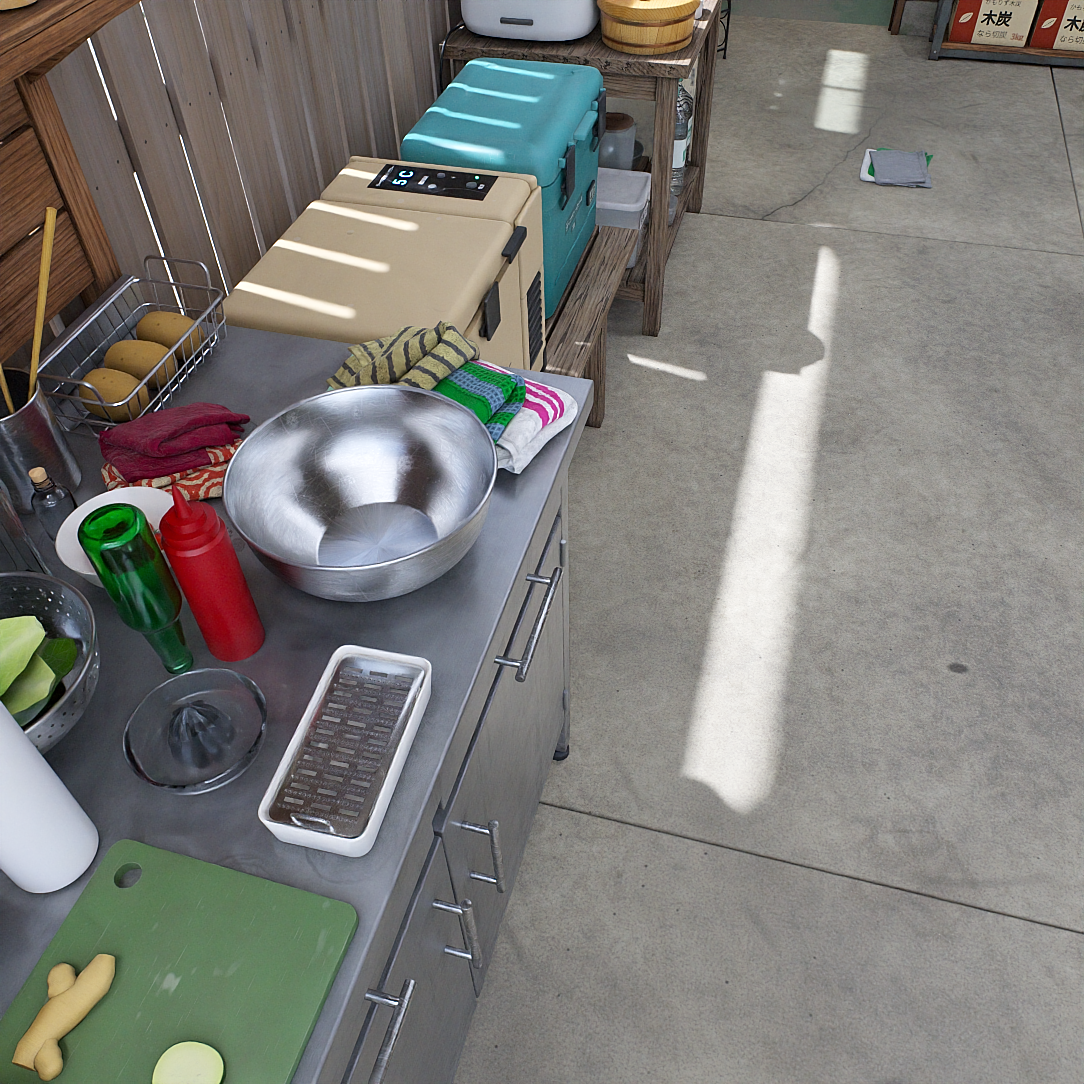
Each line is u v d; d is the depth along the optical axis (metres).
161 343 1.240
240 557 1.033
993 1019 1.493
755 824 1.724
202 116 1.515
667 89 2.259
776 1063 1.457
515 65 2.139
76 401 1.225
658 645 2.001
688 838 1.716
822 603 2.069
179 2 1.415
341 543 1.038
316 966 0.726
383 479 1.081
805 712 1.882
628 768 1.806
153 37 1.391
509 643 1.193
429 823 0.850
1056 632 2.002
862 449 2.405
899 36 4.281
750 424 2.480
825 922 1.601
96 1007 0.709
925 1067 1.449
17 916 0.769
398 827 0.815
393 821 0.819
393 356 1.158
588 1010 1.515
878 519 2.237
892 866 1.665
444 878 1.064
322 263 1.498
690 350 2.706
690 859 1.681
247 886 0.770
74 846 0.769
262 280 1.468
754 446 2.422
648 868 1.672
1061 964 1.547
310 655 0.941
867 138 3.593
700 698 1.910
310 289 1.448
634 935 1.593
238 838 0.811
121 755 0.869
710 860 1.679
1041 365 2.624
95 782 0.850
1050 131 3.601
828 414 2.501
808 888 1.641
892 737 1.840
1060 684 1.914
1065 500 2.267
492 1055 1.473
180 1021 0.701
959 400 2.529
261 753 0.867
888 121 3.689
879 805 1.744
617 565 2.157
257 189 1.702
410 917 0.962
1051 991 1.519
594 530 2.233
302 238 1.552
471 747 1.093
